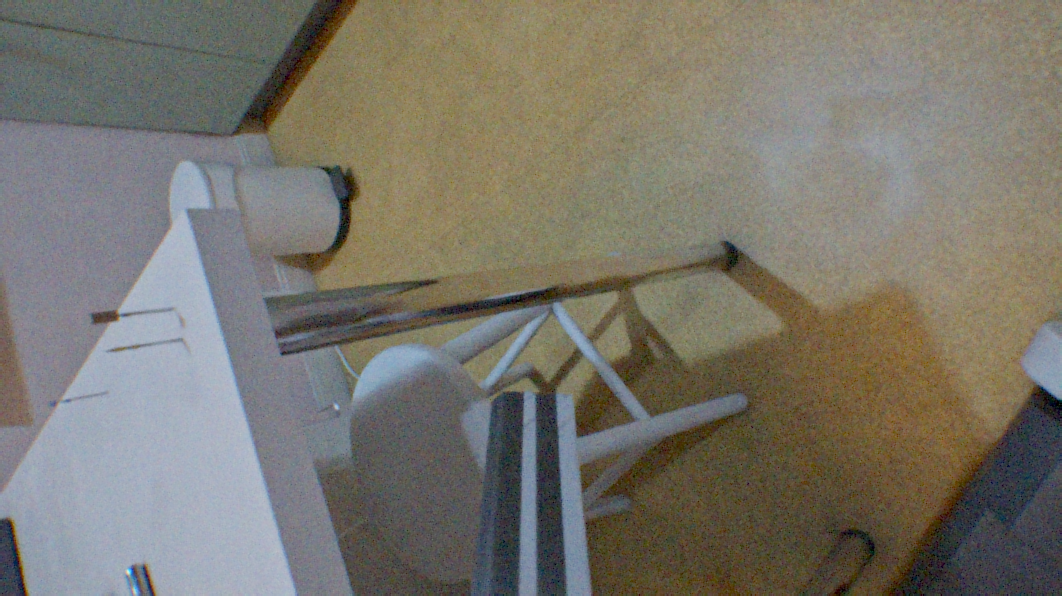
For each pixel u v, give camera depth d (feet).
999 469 1.957
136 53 4.475
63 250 4.544
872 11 2.579
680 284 3.291
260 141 5.977
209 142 5.666
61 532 2.212
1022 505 1.858
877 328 2.693
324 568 1.078
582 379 3.793
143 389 1.441
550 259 3.859
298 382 5.331
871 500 2.783
